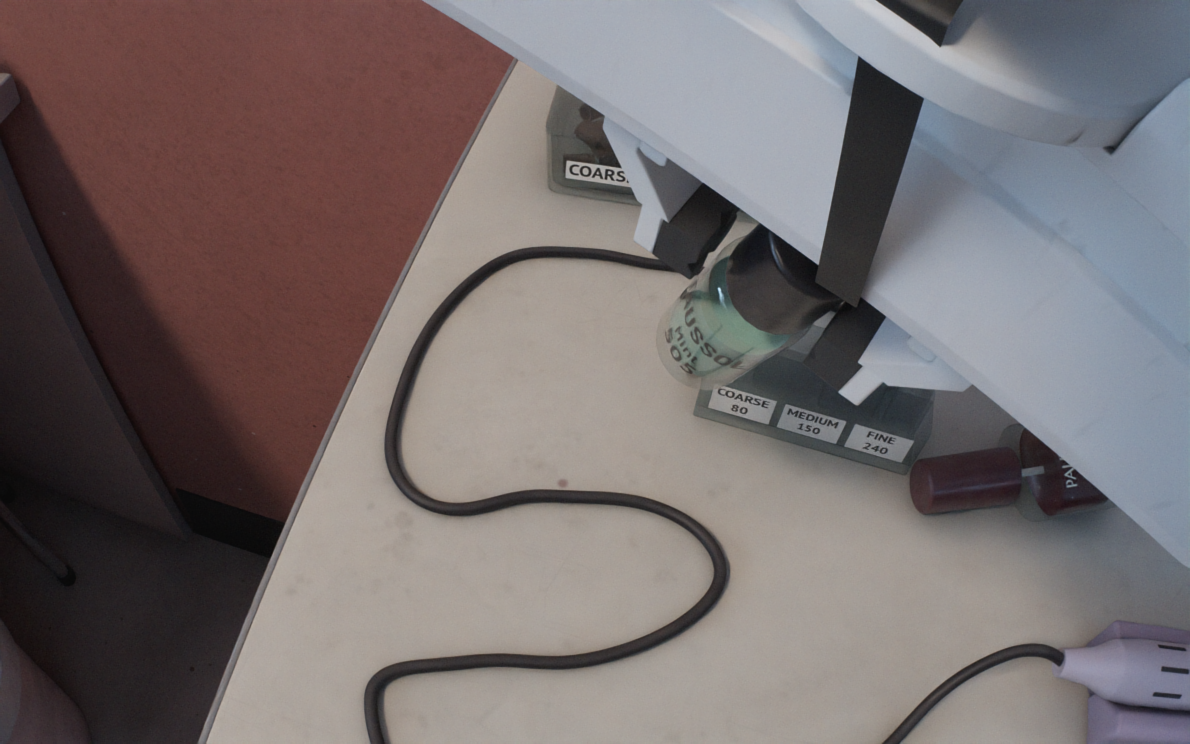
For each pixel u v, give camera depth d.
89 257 0.770
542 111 0.411
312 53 0.544
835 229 0.124
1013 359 0.124
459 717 0.245
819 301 0.163
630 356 0.328
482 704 0.248
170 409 0.955
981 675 0.260
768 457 0.306
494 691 0.251
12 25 0.561
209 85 0.580
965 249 0.115
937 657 0.264
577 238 0.362
